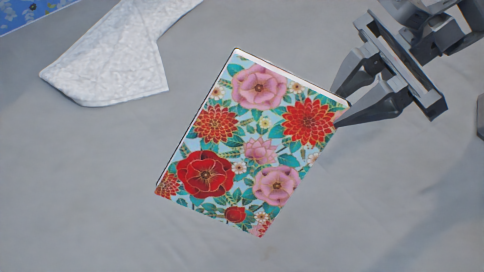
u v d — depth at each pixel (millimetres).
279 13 1557
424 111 873
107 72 1449
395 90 869
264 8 1573
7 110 1437
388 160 1260
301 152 931
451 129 1293
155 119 1380
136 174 1293
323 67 1431
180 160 939
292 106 899
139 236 1202
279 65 1447
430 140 1281
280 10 1563
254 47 1490
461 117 1310
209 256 1163
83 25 1596
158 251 1179
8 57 1549
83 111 1413
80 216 1241
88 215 1241
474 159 1242
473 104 1328
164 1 1611
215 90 889
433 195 1200
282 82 883
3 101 1456
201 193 964
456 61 1409
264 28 1528
